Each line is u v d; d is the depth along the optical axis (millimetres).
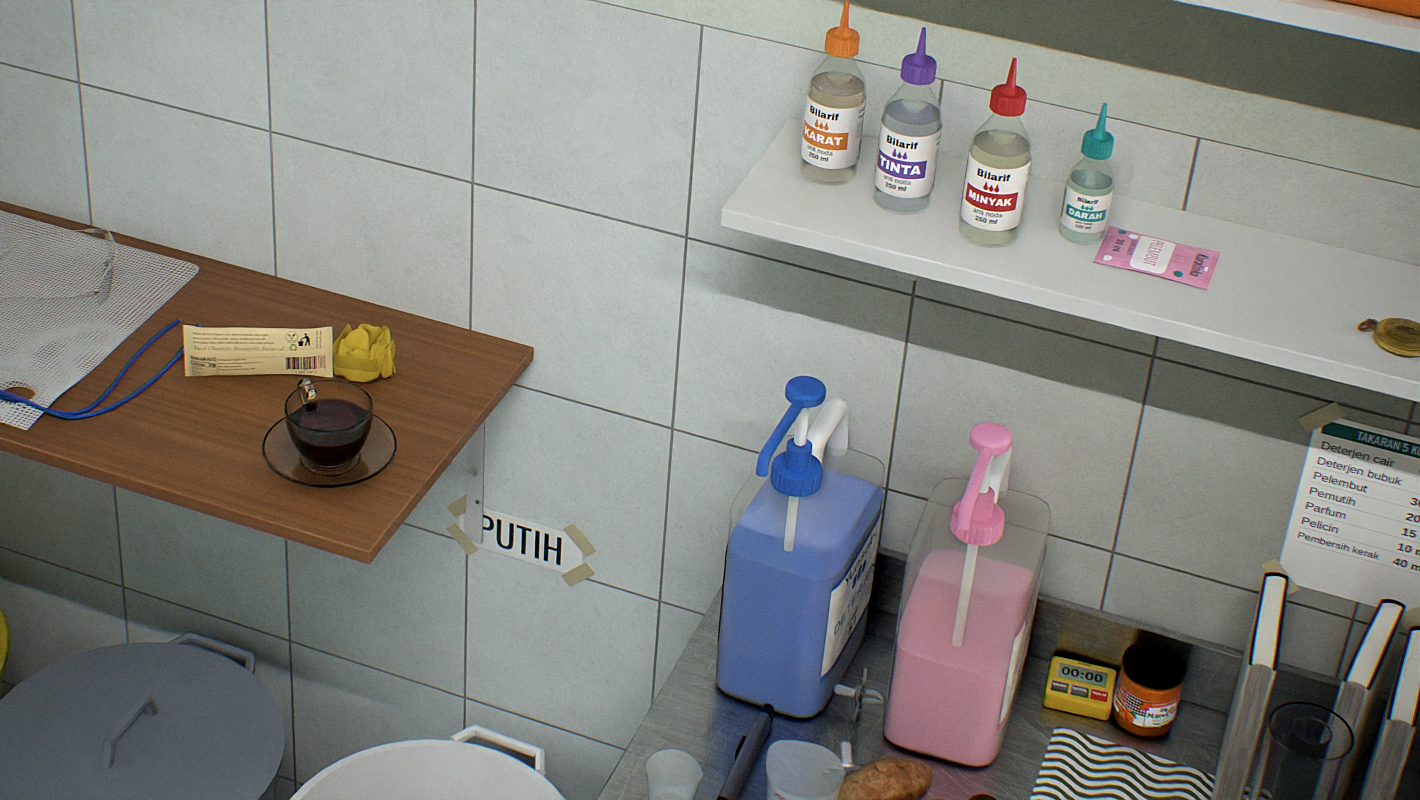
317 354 2516
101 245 2733
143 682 2904
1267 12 1886
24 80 2701
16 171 2777
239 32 2548
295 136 2590
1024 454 2432
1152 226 2195
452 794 2895
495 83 2453
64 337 2566
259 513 2332
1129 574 2457
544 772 2842
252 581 2975
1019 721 2443
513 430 2682
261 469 2392
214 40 2566
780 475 2293
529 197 2510
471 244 2571
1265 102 2140
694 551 2669
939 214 2192
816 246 2160
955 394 2427
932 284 2372
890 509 2533
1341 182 2150
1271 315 2075
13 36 2674
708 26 2322
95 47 2636
